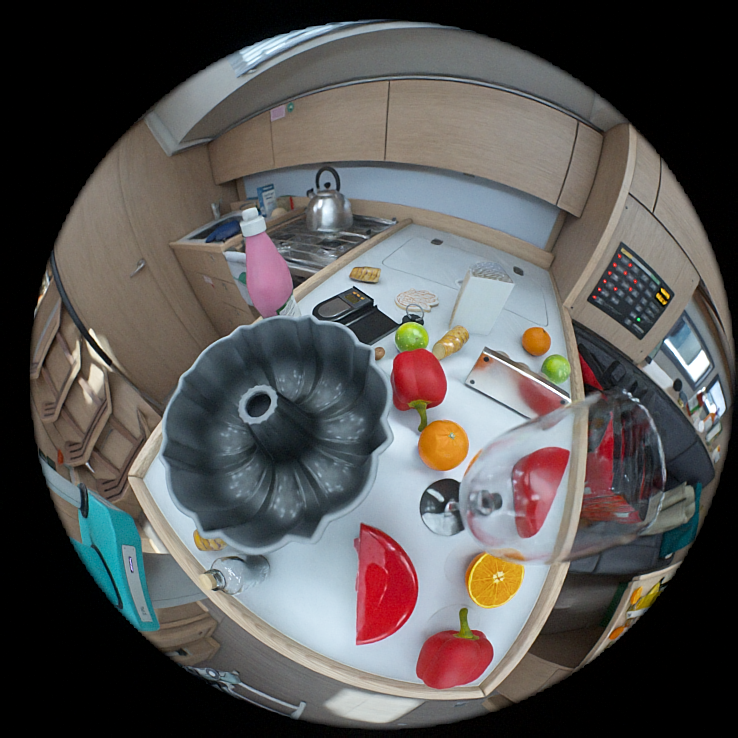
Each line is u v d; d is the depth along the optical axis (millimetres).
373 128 465
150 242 694
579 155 244
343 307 394
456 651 83
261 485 220
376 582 144
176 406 187
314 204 634
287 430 204
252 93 262
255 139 574
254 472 230
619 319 387
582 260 381
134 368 897
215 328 1479
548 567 165
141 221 556
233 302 950
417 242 646
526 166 378
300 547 191
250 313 939
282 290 268
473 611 146
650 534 335
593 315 440
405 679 85
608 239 272
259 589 152
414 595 139
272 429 188
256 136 559
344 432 269
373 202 772
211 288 971
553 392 249
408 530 209
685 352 477
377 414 240
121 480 572
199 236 929
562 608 508
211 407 243
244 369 278
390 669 98
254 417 196
